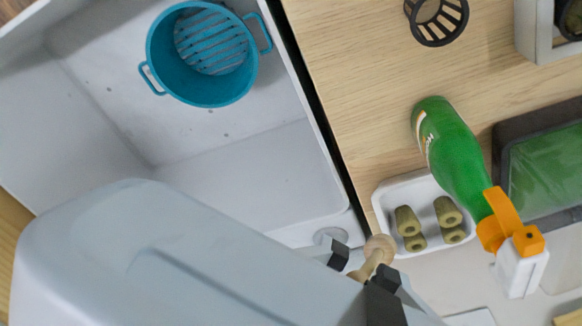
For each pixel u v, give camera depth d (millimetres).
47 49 677
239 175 746
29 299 56
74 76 730
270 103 785
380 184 455
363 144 423
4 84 564
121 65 717
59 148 654
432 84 369
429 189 472
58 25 653
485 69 357
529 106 387
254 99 778
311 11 318
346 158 438
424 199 485
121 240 83
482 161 305
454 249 562
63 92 696
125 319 53
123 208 94
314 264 114
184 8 593
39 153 606
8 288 511
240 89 652
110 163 781
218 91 684
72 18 646
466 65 354
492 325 445
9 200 567
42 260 57
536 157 404
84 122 735
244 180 727
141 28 666
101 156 759
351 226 593
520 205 465
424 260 570
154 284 78
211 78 714
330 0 311
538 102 384
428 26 316
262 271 98
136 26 663
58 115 670
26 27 432
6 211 555
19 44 594
